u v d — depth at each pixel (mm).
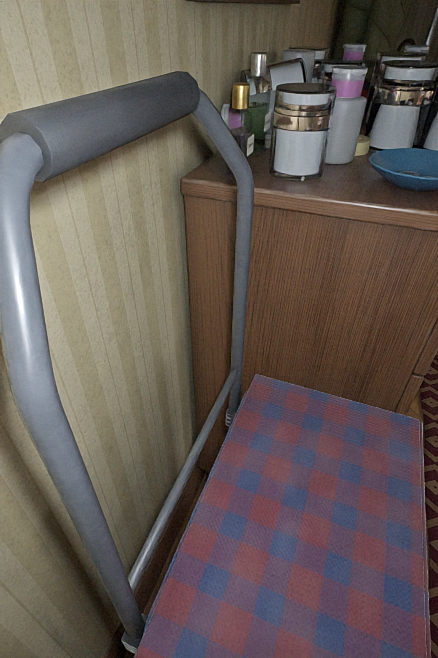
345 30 1401
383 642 311
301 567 351
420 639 313
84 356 440
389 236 483
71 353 417
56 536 475
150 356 605
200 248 595
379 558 358
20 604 440
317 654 305
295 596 334
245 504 394
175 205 565
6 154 146
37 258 341
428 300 514
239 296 418
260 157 599
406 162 540
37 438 158
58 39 310
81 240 389
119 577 264
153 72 439
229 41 610
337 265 531
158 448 734
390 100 572
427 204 454
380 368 608
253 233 547
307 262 544
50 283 363
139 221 483
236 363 483
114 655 745
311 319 599
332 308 574
